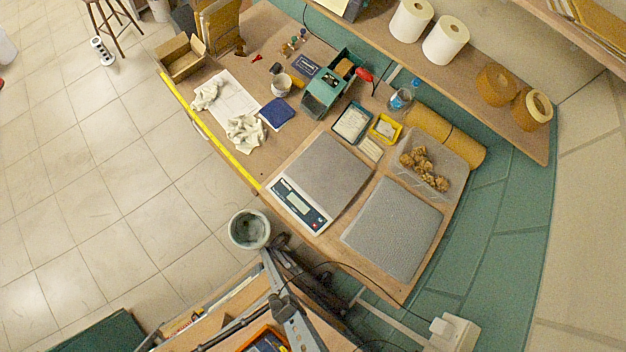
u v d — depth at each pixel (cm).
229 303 50.0
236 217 98.5
